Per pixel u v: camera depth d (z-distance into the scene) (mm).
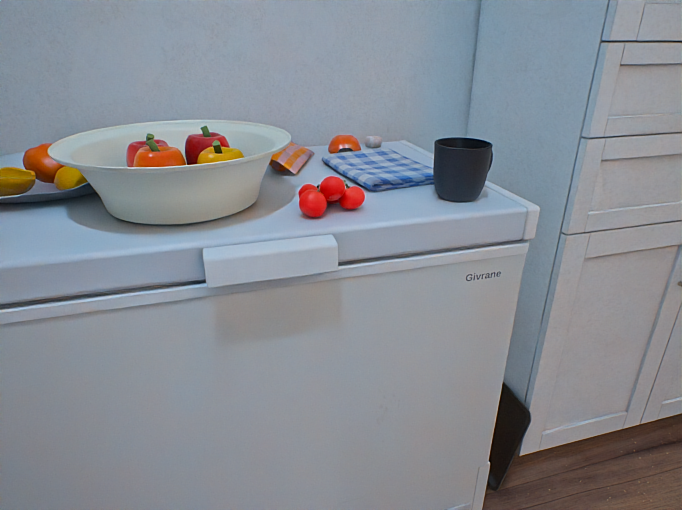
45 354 637
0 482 695
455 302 805
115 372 677
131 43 1028
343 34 1145
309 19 1110
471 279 795
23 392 650
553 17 967
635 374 1281
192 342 693
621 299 1145
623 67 888
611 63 868
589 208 1002
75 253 602
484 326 847
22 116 1025
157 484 779
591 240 1029
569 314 1102
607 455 1372
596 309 1134
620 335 1198
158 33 1035
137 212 671
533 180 1082
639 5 838
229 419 768
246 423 781
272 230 675
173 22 1035
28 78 1001
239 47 1092
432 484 984
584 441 1418
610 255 1075
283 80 1147
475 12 1214
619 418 1329
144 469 759
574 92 937
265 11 1077
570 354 1172
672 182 1040
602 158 949
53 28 979
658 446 1403
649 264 1124
